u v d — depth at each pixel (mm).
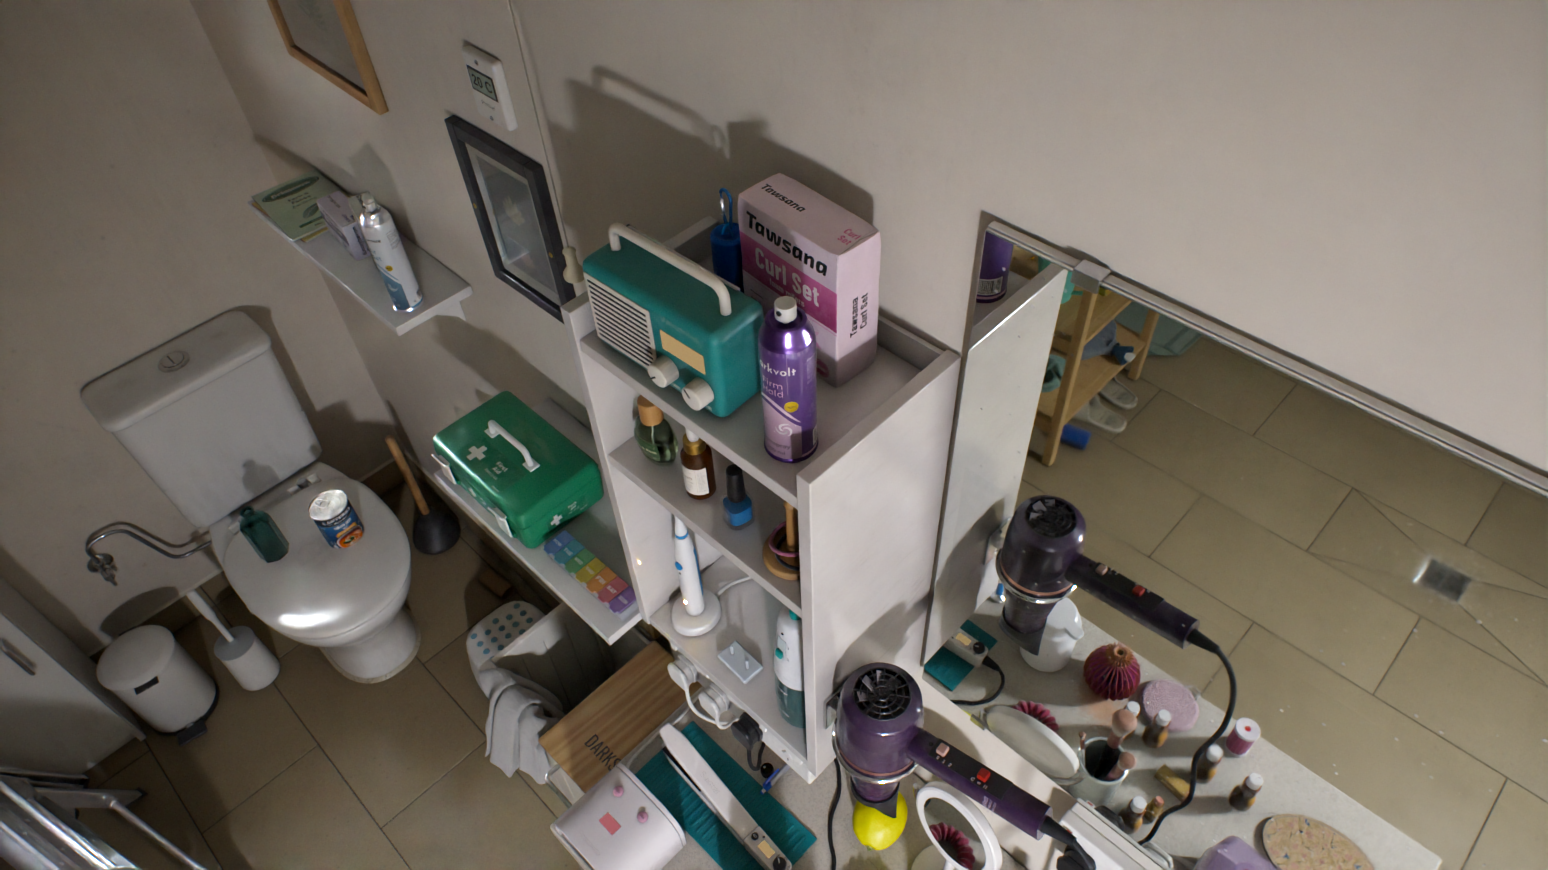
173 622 2652
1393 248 553
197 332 2272
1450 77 487
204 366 2191
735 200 988
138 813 2331
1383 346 589
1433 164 514
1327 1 507
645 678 1907
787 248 833
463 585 2730
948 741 1341
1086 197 682
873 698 988
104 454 2294
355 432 2788
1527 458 564
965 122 722
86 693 2255
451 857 2225
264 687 2543
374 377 2691
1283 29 530
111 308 2143
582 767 1791
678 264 822
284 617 2164
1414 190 528
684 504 1032
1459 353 559
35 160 1905
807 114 840
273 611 2176
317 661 2588
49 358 2103
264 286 2373
